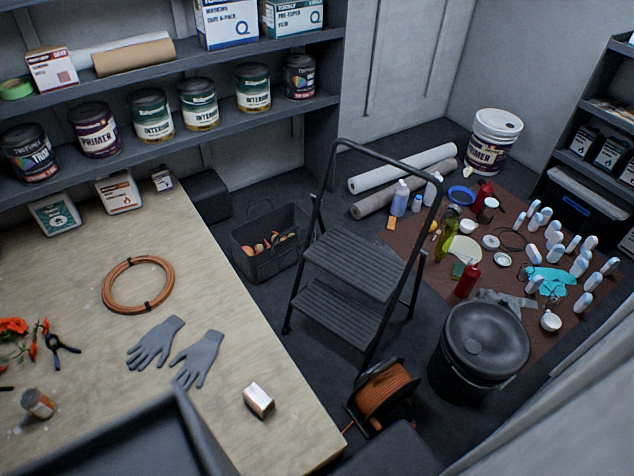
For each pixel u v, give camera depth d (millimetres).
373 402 1288
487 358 1274
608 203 2022
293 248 1904
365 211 2212
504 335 1338
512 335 1338
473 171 2643
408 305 1717
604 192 2091
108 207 1743
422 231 1184
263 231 2033
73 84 1284
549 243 2120
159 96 1534
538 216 2151
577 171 2224
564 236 2225
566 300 1896
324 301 1579
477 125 2458
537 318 1817
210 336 1361
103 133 1478
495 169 2585
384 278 1376
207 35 1479
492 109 2536
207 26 1455
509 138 2383
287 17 1586
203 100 1610
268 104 1856
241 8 1483
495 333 1341
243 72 1719
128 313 1413
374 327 1500
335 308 1557
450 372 1379
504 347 1304
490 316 1393
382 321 1383
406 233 2197
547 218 2228
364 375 1359
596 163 2112
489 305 1427
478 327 1357
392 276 1384
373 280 1367
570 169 2235
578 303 1822
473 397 1426
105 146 1513
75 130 1443
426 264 2039
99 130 1458
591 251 2077
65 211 1637
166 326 1370
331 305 1566
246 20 1527
